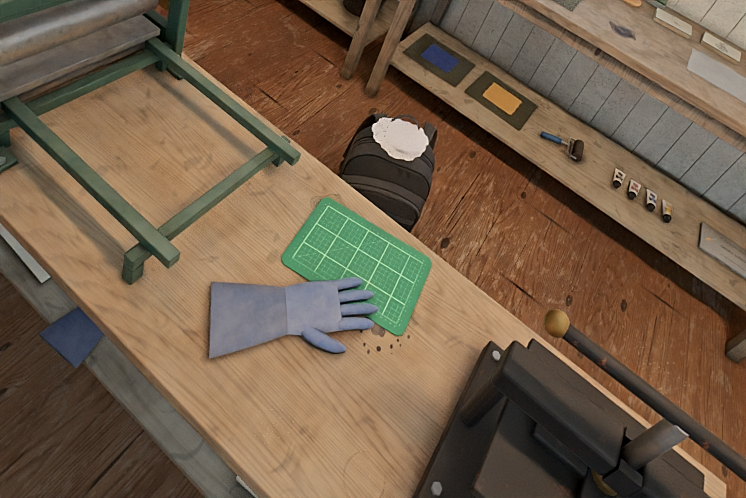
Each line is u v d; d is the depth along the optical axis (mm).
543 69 2768
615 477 731
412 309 1054
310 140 2280
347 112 2479
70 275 908
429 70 2571
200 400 833
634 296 2198
